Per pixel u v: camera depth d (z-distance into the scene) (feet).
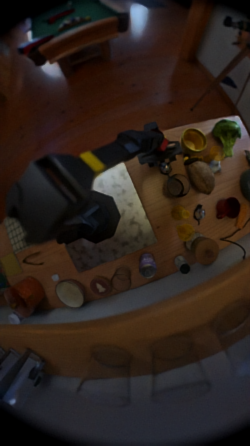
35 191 0.496
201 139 1.625
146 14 3.318
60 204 0.507
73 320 1.687
